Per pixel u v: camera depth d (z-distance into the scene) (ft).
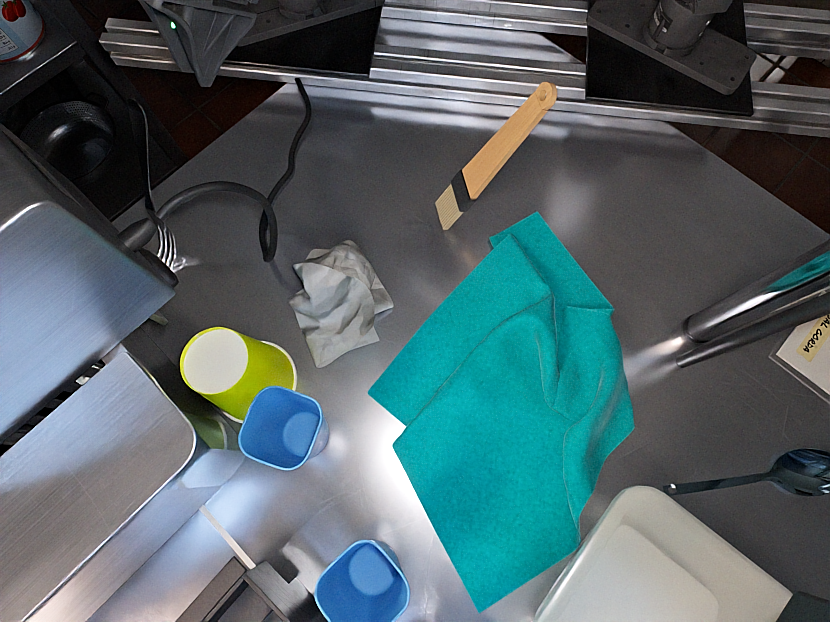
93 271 0.918
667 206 1.972
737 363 1.782
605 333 1.750
